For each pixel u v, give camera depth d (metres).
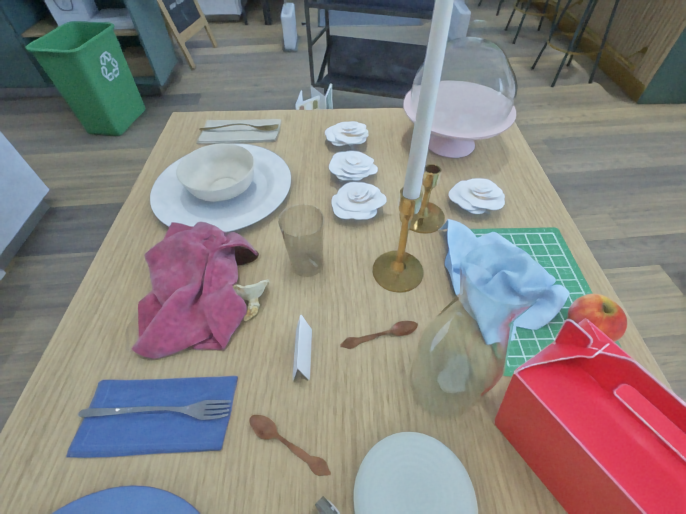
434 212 0.669
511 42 3.058
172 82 2.644
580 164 1.996
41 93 2.500
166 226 0.665
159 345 0.488
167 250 0.572
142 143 2.155
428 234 0.647
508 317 0.516
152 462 0.422
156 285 0.547
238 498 0.400
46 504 0.397
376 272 0.587
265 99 2.477
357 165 0.710
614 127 2.227
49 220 1.749
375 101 2.449
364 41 2.197
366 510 0.355
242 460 0.423
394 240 0.639
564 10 2.409
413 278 0.577
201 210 0.684
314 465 0.418
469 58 2.865
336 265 0.605
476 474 0.412
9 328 1.381
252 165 0.675
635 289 1.473
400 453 0.385
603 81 2.606
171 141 0.838
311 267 0.602
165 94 2.531
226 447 0.432
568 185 1.885
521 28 3.254
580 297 0.506
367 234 0.649
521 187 0.727
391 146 0.819
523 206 0.692
